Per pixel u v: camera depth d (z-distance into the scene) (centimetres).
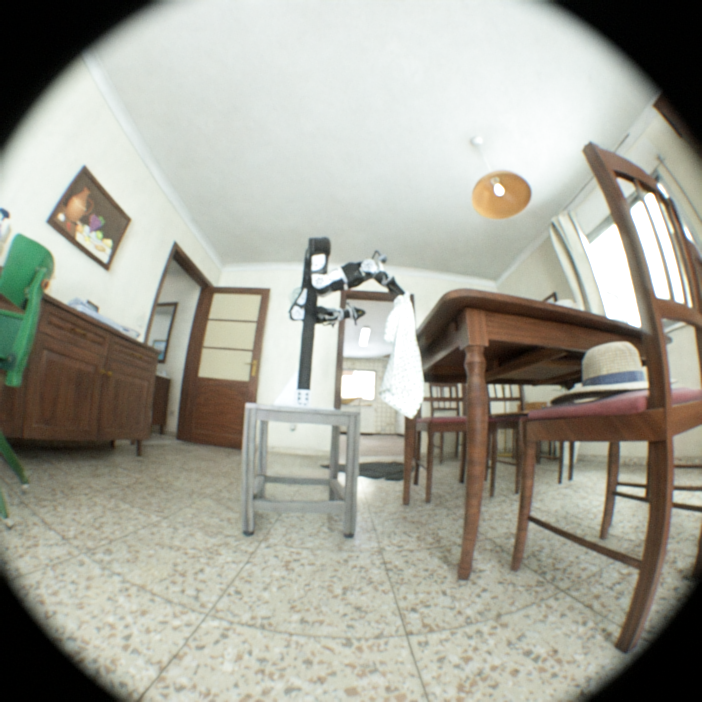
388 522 95.6
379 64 92.9
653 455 19.9
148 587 31.0
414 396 84.4
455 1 38.3
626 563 17.6
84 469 80.8
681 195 50.5
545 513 81.9
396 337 85.9
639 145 67.1
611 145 90.9
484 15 42.3
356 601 43.2
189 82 86.4
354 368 859.1
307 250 118.2
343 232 275.0
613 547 38.5
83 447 115.2
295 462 233.7
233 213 236.1
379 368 861.6
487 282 346.8
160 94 86.6
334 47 81.0
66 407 79.7
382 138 154.4
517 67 70.9
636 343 65.4
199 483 120.6
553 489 112.2
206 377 282.4
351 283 99.7
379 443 499.4
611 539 43.0
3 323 35.1
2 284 22.5
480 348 61.6
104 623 14.8
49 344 68.5
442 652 24.8
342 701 15.3
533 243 245.2
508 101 99.6
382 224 258.5
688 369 71.0
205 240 274.6
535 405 220.4
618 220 25.3
